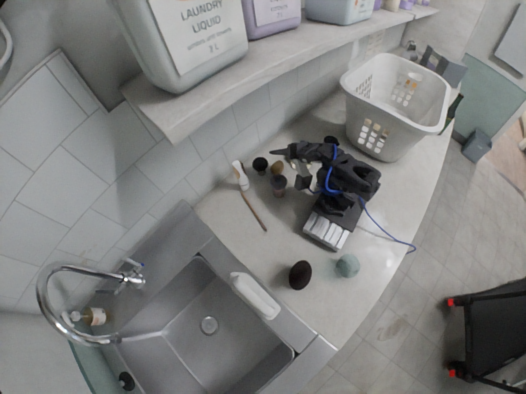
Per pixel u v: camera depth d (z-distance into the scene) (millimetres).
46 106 175
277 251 538
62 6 109
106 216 388
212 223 598
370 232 533
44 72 145
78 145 256
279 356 495
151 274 533
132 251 512
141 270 490
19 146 164
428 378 816
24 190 198
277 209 599
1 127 126
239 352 622
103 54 205
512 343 571
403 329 1046
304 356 398
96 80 223
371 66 629
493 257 1115
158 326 636
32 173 201
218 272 524
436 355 888
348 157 402
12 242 200
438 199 1475
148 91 219
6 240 187
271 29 255
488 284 1023
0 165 145
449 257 1220
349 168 388
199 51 166
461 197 1447
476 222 1304
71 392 216
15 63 104
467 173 1562
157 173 449
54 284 324
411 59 1024
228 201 629
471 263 1149
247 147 671
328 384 947
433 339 954
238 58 216
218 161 603
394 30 951
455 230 1313
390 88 737
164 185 490
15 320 214
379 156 627
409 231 516
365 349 1030
